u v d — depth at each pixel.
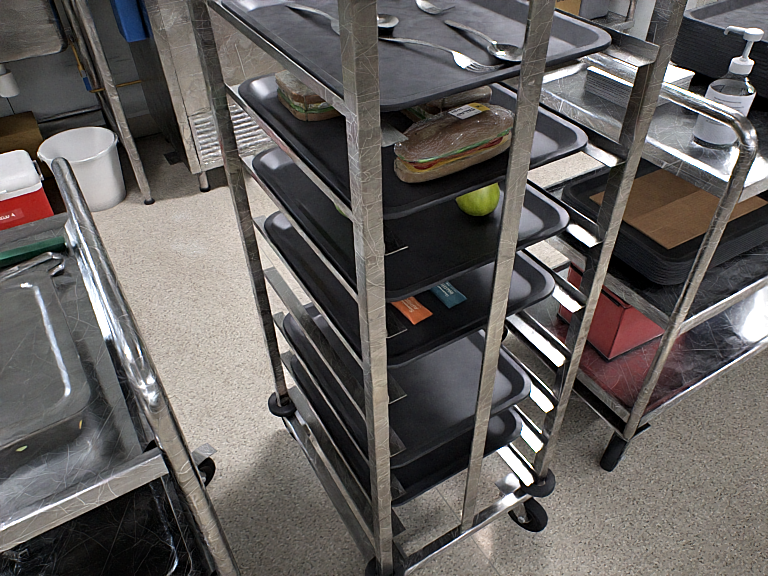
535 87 0.626
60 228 0.955
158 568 0.867
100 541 0.898
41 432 0.609
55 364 0.654
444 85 0.668
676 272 1.257
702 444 1.592
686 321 1.207
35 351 0.669
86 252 0.708
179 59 2.160
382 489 0.949
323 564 1.374
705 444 1.592
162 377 1.797
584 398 1.540
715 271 1.337
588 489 1.501
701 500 1.475
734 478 1.518
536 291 0.976
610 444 1.487
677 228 1.354
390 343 0.908
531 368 1.797
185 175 2.663
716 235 1.042
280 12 0.866
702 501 1.473
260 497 1.501
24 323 0.702
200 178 2.516
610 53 0.717
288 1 0.902
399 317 0.950
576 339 1.012
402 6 0.876
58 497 0.594
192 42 2.150
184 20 2.095
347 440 1.224
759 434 1.613
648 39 0.696
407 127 0.874
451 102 0.841
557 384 1.108
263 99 0.952
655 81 0.717
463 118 0.747
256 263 1.192
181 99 2.244
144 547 0.890
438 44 0.761
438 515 1.457
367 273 0.646
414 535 1.421
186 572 0.859
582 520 1.441
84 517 0.927
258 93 0.956
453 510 1.465
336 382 1.186
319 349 1.072
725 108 0.952
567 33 0.757
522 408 1.688
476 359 1.225
